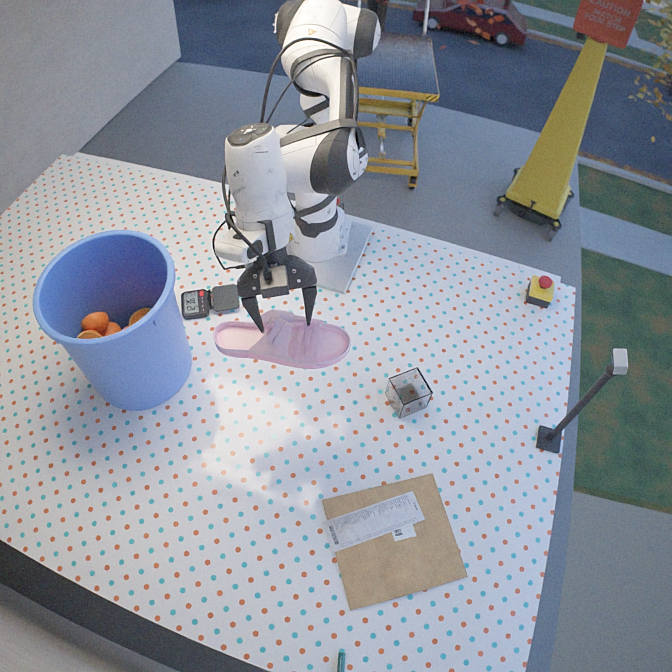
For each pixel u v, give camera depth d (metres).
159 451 1.143
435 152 3.053
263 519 1.072
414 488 1.126
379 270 1.496
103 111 3.015
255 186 0.717
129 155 2.906
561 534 1.773
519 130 3.287
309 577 1.007
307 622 0.953
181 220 1.576
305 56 0.806
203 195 1.648
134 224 1.558
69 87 2.634
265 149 0.699
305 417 1.218
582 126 2.220
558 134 2.311
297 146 0.763
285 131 1.209
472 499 1.121
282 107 3.259
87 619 1.504
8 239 1.503
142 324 0.948
